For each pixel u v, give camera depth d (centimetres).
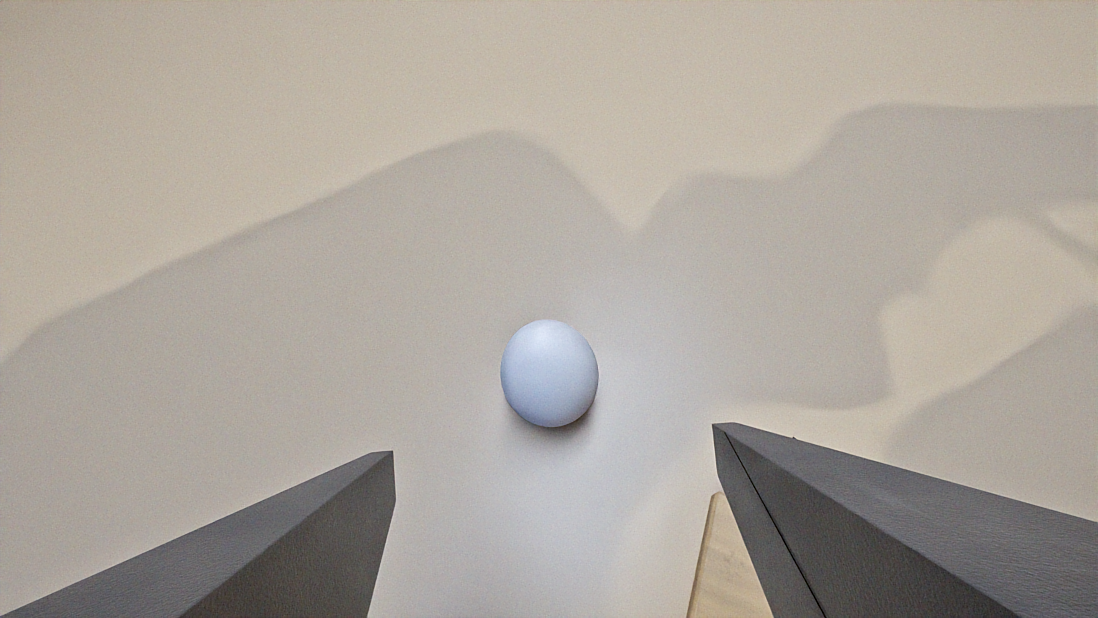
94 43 43.6
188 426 22.9
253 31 42.6
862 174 28.2
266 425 22.6
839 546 5.6
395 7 43.0
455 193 29.9
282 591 5.9
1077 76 31.3
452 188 30.2
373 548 8.7
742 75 34.0
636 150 30.7
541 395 17.7
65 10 47.7
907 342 22.4
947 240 25.3
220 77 39.0
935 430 20.2
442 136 32.9
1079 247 24.5
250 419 22.9
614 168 30.0
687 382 22.2
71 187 33.0
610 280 25.6
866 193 27.4
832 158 29.1
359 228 28.9
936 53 33.7
